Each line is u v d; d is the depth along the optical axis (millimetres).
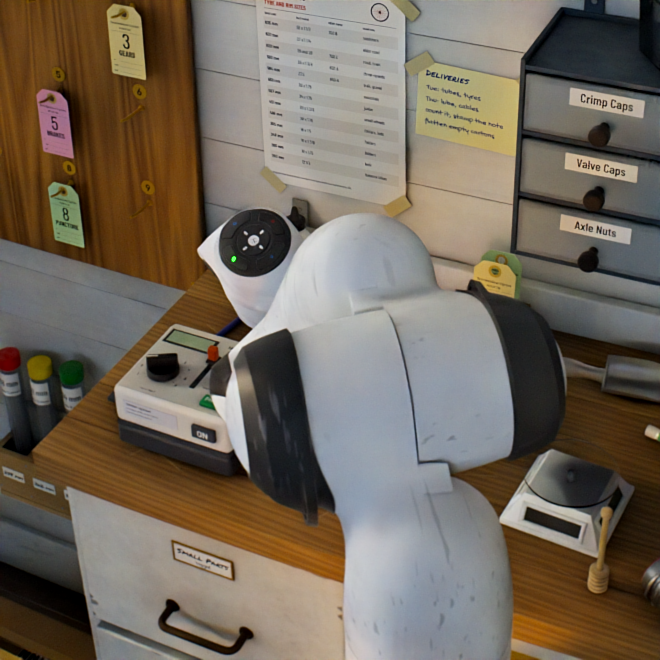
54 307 2045
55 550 2295
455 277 1672
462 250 1676
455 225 1665
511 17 1518
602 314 1603
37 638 2005
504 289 1587
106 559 1477
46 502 2130
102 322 2012
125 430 1420
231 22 1683
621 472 1400
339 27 1616
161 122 1774
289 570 1349
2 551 2371
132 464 1407
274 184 1756
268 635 1411
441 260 1685
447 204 1658
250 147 1754
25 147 1902
